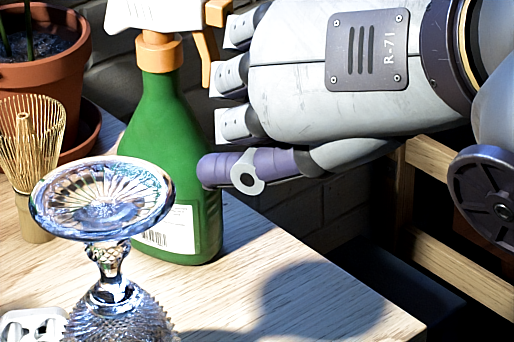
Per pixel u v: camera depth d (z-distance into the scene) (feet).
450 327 4.961
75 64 3.292
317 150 1.796
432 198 5.953
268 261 3.081
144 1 2.727
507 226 1.227
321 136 1.750
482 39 1.469
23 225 3.141
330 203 5.417
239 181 1.924
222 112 1.964
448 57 1.516
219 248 3.088
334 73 1.694
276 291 2.983
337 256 5.207
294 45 1.740
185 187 2.923
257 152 1.901
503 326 6.230
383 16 1.653
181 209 2.959
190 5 2.666
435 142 5.236
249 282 3.013
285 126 1.765
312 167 1.833
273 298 2.961
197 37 2.725
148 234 3.050
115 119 3.662
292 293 2.975
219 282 3.016
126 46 4.239
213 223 3.019
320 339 2.836
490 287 5.267
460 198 1.263
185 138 2.891
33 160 3.038
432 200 5.961
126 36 4.220
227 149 4.813
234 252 3.114
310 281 3.011
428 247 5.491
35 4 3.497
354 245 5.268
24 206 3.096
